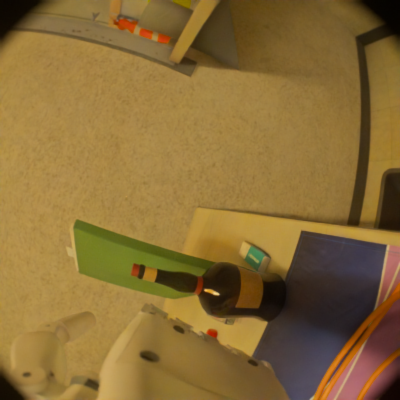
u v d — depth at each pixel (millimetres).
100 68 518
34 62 441
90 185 534
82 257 323
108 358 60
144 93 566
